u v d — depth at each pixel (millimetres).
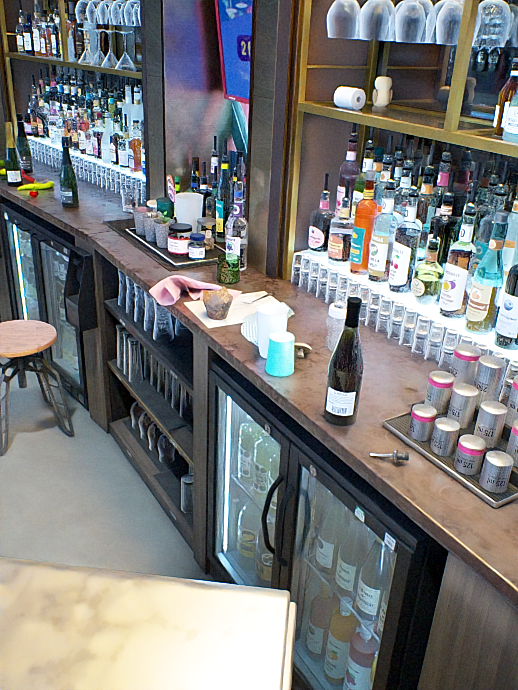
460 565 1212
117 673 951
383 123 1760
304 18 1960
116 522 2634
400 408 1567
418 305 1924
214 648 996
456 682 1289
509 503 1264
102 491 2803
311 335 1920
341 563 1700
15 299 3770
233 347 1826
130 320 2714
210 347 1924
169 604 1068
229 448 2138
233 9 2611
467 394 1393
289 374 1692
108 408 3139
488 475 1270
